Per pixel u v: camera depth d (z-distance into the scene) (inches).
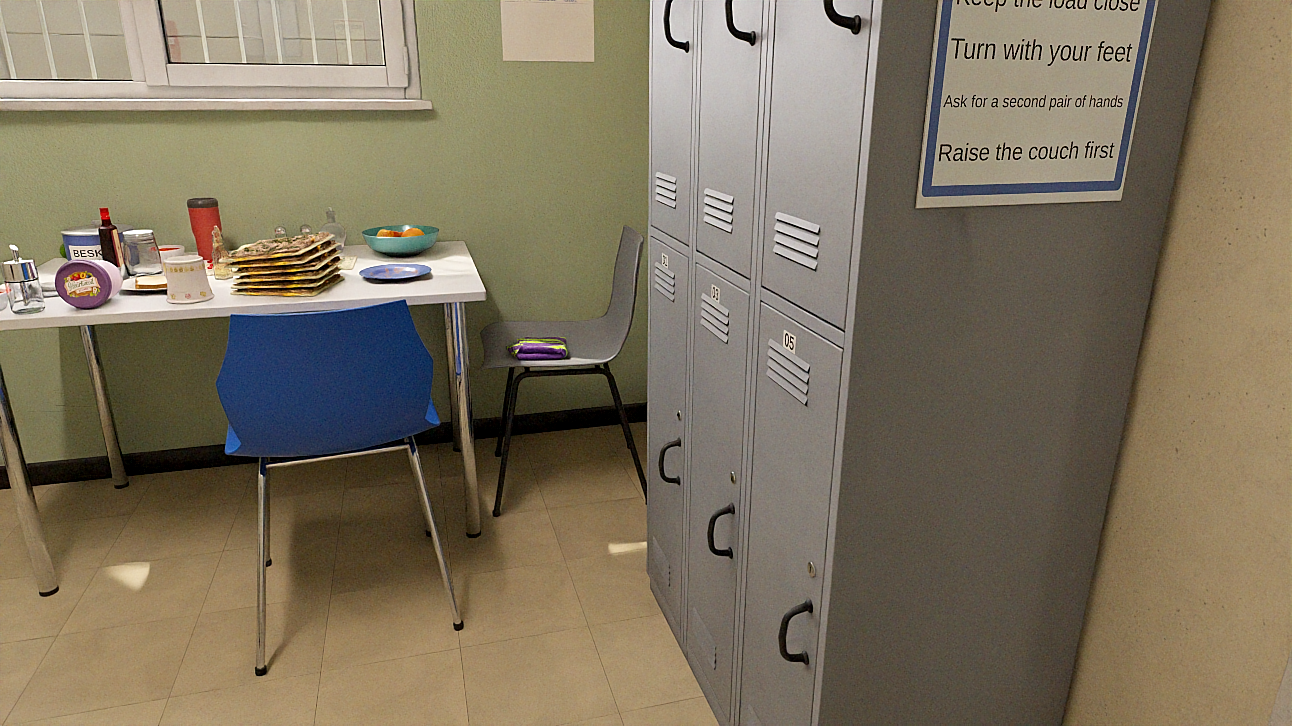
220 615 79.12
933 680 48.65
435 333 112.87
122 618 78.59
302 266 79.36
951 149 37.94
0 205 94.40
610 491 103.81
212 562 87.87
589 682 70.53
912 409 42.07
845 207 39.35
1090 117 39.48
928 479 43.79
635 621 78.61
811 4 40.86
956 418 43.04
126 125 95.39
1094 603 50.56
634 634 76.74
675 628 75.85
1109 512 48.84
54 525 95.03
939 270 39.93
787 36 43.63
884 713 48.37
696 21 56.41
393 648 74.64
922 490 43.91
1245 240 39.51
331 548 90.66
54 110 91.82
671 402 69.66
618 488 104.60
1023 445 44.91
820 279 42.37
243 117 98.43
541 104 107.42
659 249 69.28
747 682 57.68
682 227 62.99
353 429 69.59
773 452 49.99
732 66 51.06
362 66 101.83
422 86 102.82
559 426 121.73
